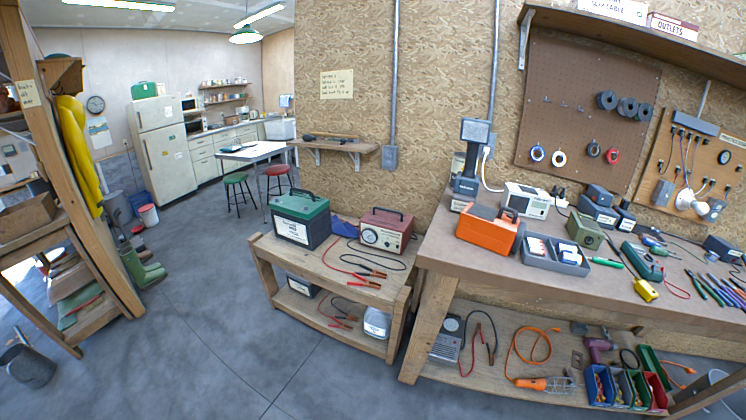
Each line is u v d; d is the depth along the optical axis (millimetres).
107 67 1504
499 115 808
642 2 311
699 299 242
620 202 609
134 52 1753
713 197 379
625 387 509
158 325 1023
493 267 467
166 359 844
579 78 565
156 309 1128
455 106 874
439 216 675
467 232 549
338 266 979
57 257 875
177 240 1897
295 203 1053
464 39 724
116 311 885
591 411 596
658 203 519
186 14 1834
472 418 743
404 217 1089
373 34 861
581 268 396
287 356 1056
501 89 756
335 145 1060
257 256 1137
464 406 806
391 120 1004
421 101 926
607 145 606
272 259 1054
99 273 790
